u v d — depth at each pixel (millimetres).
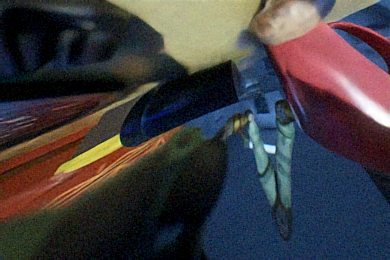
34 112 86
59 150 172
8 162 177
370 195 1577
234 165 2613
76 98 81
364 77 61
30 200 147
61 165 142
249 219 1748
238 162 2626
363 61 68
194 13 52
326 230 1444
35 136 120
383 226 1411
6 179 156
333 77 63
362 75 62
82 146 147
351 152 56
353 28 111
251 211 1798
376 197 1562
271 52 99
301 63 73
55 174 153
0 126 89
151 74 104
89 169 170
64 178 153
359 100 57
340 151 58
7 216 144
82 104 100
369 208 1502
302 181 1810
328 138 61
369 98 57
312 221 1510
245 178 2216
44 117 98
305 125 72
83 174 169
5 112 76
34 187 149
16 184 152
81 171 157
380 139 52
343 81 61
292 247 1442
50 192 161
